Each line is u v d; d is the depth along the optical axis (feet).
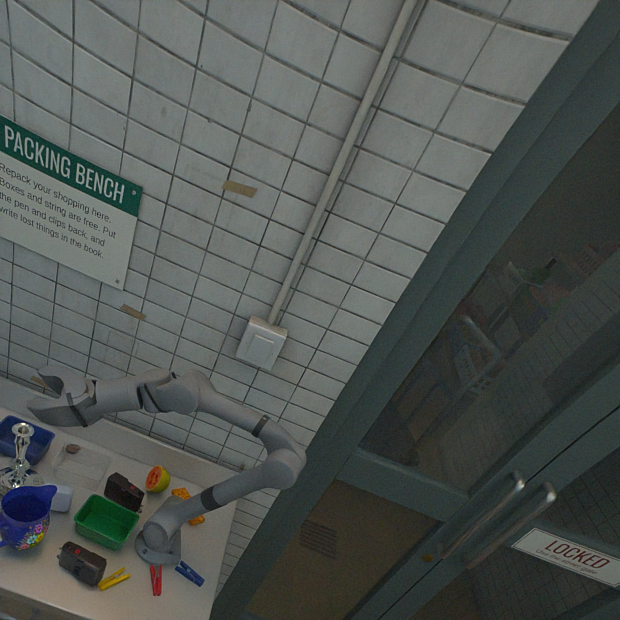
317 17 2.767
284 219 3.290
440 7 2.698
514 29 2.710
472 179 3.003
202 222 3.401
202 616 3.757
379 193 3.111
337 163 3.021
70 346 4.194
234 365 3.982
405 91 2.847
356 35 2.774
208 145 3.142
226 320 3.771
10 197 3.562
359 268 3.375
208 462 4.525
